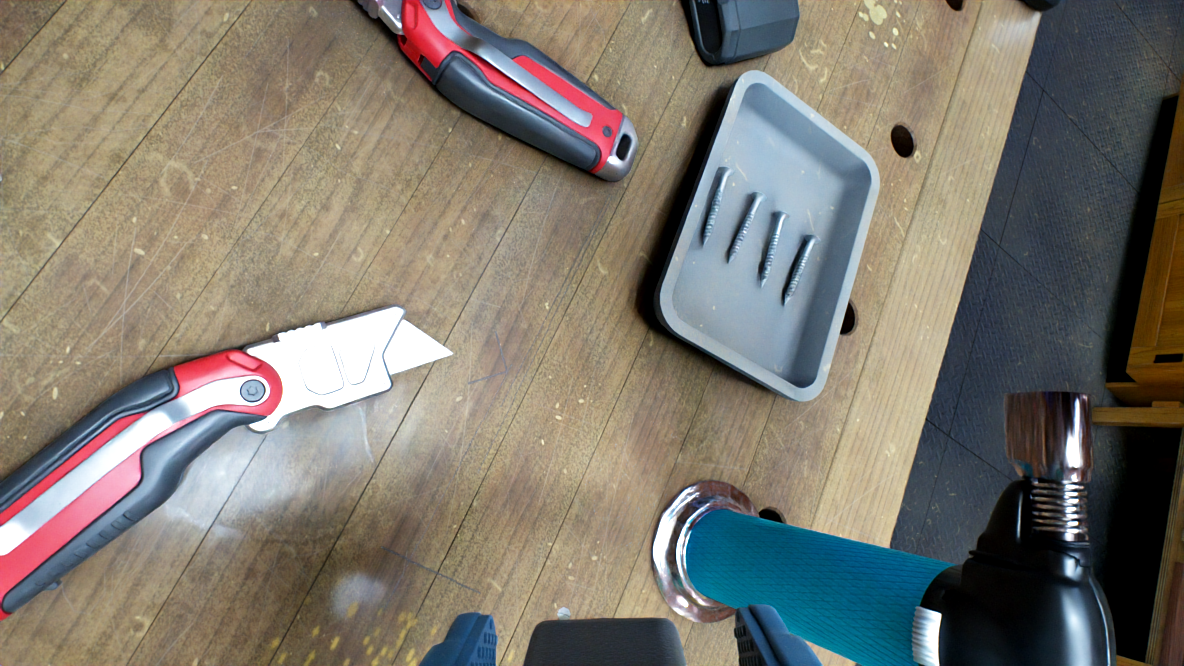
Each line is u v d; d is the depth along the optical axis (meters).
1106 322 2.017
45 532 0.176
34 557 0.175
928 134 0.379
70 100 0.206
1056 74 2.045
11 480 0.175
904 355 0.351
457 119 0.259
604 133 0.264
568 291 0.271
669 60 0.306
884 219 0.356
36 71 0.203
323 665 0.219
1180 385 1.813
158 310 0.210
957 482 1.660
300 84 0.235
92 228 0.205
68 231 0.202
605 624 0.110
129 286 0.207
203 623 0.206
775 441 0.308
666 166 0.299
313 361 0.215
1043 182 1.955
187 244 0.215
